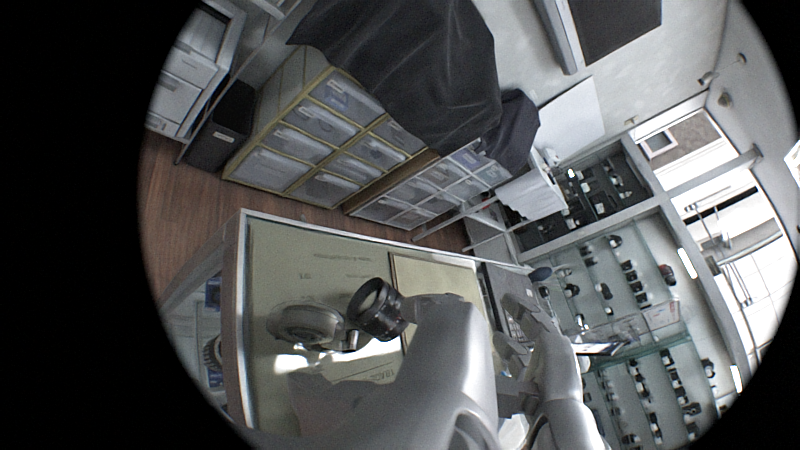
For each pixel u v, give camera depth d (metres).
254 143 1.025
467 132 1.326
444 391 0.096
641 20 1.318
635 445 1.994
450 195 1.838
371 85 0.886
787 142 1.478
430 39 0.880
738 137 2.099
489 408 0.126
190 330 0.650
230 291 0.278
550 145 2.258
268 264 0.314
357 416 0.080
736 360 1.637
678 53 1.738
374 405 0.085
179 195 0.957
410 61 0.918
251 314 0.279
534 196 1.962
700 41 1.677
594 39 1.365
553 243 2.507
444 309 0.164
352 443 0.064
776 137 1.590
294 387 0.145
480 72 1.189
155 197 0.864
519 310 0.347
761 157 1.861
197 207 1.006
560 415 0.196
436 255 0.648
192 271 0.362
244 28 0.958
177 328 0.618
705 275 1.896
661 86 2.018
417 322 0.232
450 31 0.976
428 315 0.159
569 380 0.233
